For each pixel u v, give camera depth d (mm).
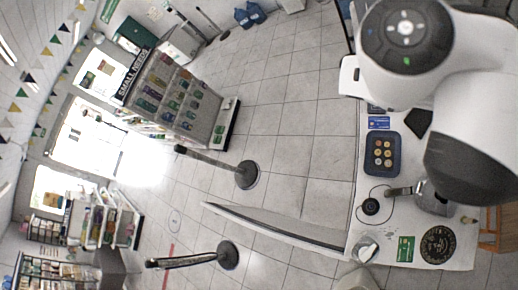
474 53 65
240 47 3182
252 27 3275
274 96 2206
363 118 635
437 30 71
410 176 458
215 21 3677
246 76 2697
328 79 1852
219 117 2414
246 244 1609
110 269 1936
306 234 820
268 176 1808
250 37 3142
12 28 787
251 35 3155
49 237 2781
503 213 238
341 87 259
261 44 2840
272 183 1749
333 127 1617
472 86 79
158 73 1776
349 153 1436
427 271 697
